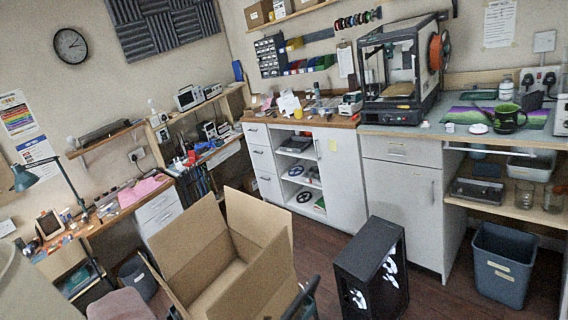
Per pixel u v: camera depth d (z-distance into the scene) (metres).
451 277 1.832
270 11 2.686
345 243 2.370
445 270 1.767
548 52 1.465
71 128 2.479
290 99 2.642
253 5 2.668
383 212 1.921
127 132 2.803
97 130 2.522
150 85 2.916
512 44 1.556
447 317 1.636
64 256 1.983
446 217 1.663
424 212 1.685
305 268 2.277
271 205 1.000
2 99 2.157
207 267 1.231
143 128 2.907
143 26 2.793
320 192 2.910
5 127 2.183
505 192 1.469
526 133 1.210
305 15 2.510
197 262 1.193
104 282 2.772
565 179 1.418
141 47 2.798
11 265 0.241
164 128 2.765
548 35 1.434
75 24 2.431
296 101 2.469
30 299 0.242
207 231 1.225
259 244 1.101
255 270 0.799
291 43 2.649
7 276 0.231
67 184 2.497
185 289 1.165
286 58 2.851
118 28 2.628
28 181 1.910
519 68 1.558
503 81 1.484
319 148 2.221
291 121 2.338
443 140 1.422
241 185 3.872
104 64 2.610
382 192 1.863
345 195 2.204
